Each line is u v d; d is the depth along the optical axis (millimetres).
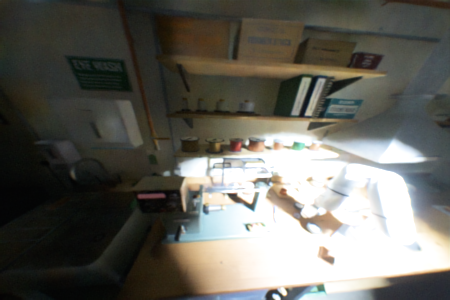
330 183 597
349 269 511
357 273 499
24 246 691
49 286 591
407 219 388
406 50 709
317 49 495
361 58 534
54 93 674
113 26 566
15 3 510
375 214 434
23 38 561
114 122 656
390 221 408
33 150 821
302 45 506
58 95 680
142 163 937
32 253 718
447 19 653
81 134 673
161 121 796
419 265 533
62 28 556
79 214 963
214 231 615
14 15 525
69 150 790
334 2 586
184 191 495
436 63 565
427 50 718
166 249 557
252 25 439
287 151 783
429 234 672
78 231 875
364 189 1038
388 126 662
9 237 644
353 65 545
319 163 1087
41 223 763
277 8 580
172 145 886
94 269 523
